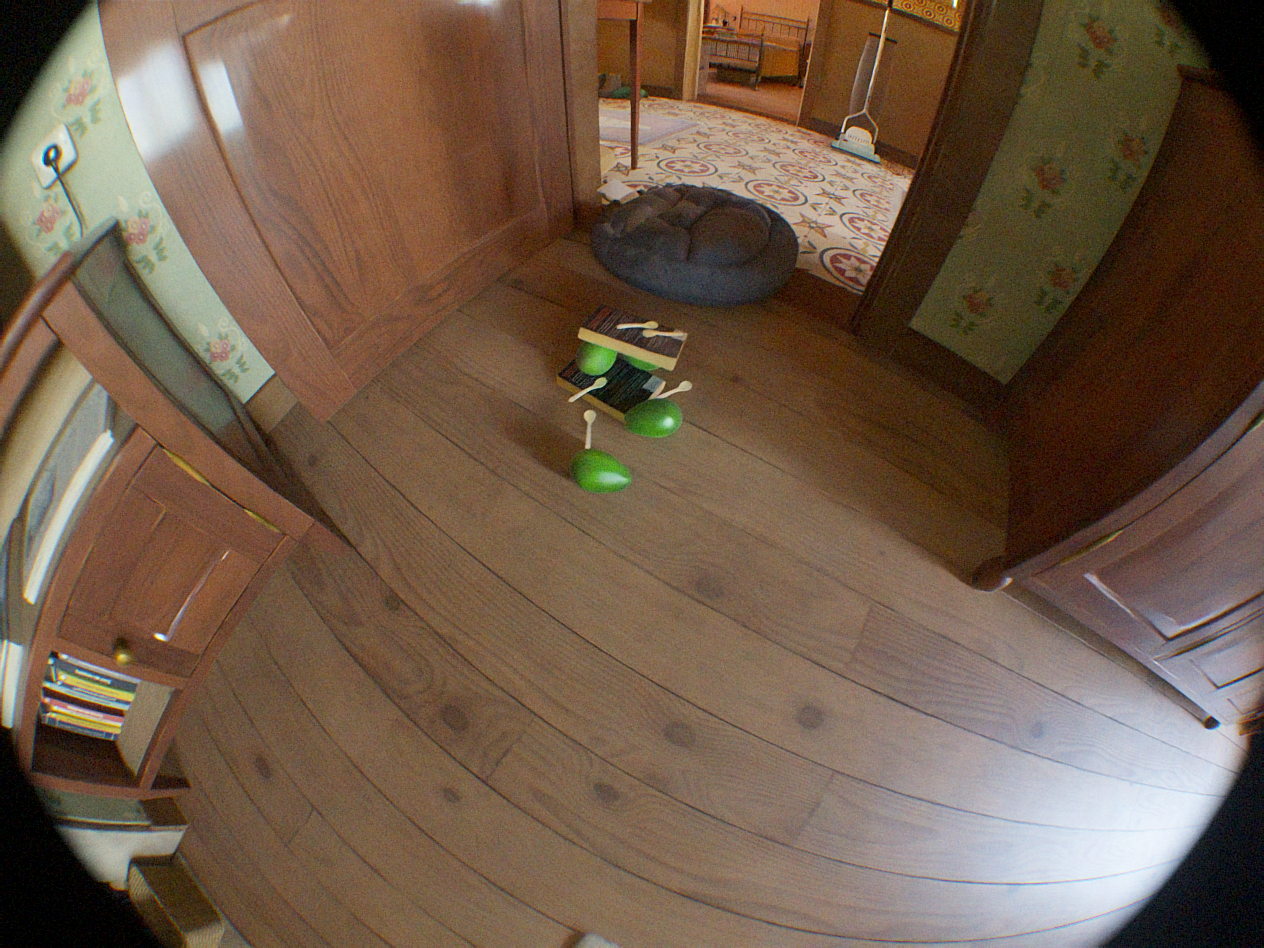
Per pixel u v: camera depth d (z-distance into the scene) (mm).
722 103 2451
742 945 242
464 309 914
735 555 594
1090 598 341
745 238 856
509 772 412
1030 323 556
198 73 167
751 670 497
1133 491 228
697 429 722
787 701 469
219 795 269
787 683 484
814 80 1823
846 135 1837
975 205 492
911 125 1694
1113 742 264
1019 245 478
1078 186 315
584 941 255
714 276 837
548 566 583
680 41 2017
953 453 695
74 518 137
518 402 753
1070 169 308
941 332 722
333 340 655
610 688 487
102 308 139
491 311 906
